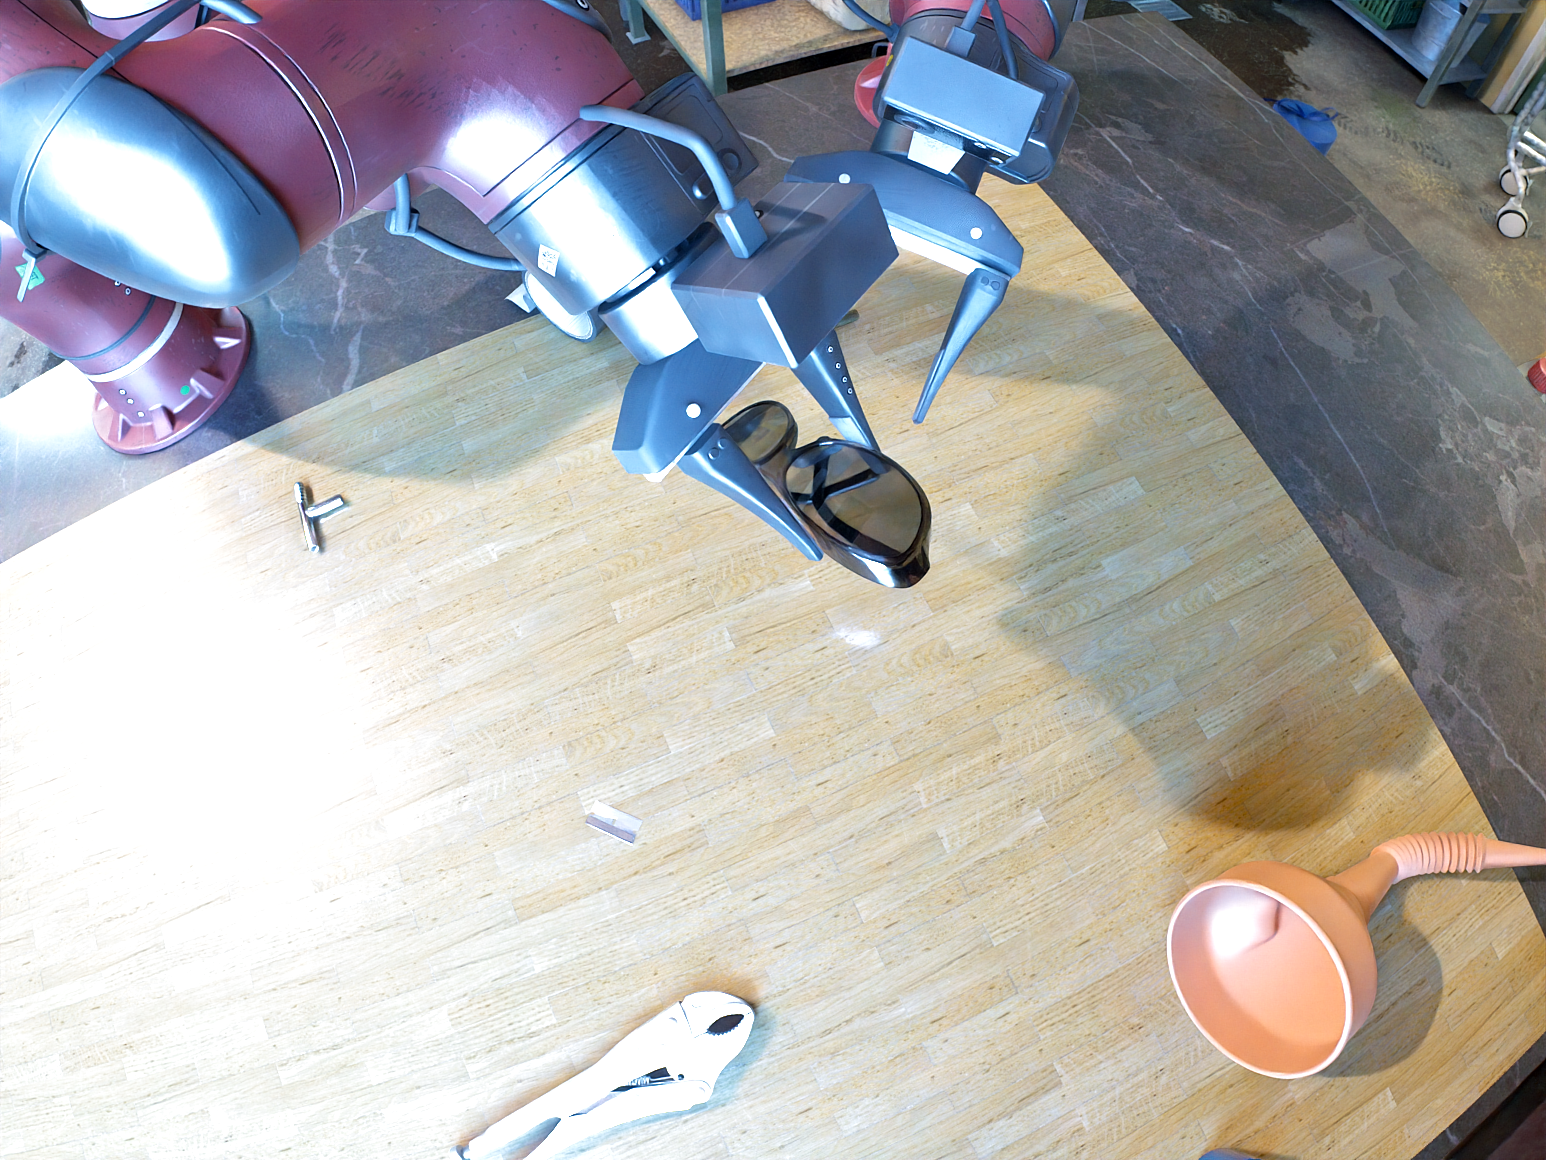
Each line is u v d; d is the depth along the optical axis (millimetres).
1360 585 672
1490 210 2175
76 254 203
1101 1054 524
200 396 769
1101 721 627
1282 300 812
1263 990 522
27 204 184
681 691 644
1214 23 2555
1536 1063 485
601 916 573
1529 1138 653
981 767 615
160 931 557
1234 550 686
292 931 563
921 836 595
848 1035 537
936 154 394
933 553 689
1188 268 828
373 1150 496
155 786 608
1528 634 646
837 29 2072
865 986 551
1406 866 537
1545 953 522
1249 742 616
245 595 682
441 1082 520
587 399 759
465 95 257
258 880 579
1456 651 642
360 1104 511
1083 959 553
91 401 788
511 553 695
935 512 705
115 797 603
